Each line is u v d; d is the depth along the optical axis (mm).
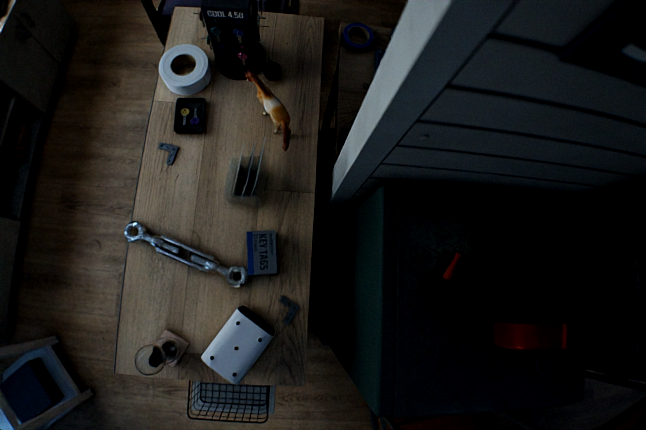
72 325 1677
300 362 900
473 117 486
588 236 1061
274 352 899
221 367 741
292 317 917
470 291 739
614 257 759
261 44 1077
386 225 749
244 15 794
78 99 1922
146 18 2073
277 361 895
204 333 891
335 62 2131
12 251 1602
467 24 305
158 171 964
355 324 928
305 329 918
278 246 955
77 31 2012
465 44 334
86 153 1864
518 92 410
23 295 1674
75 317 1687
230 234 949
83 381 1627
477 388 698
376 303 735
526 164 655
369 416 1738
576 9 262
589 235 1062
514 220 783
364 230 898
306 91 1059
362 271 889
